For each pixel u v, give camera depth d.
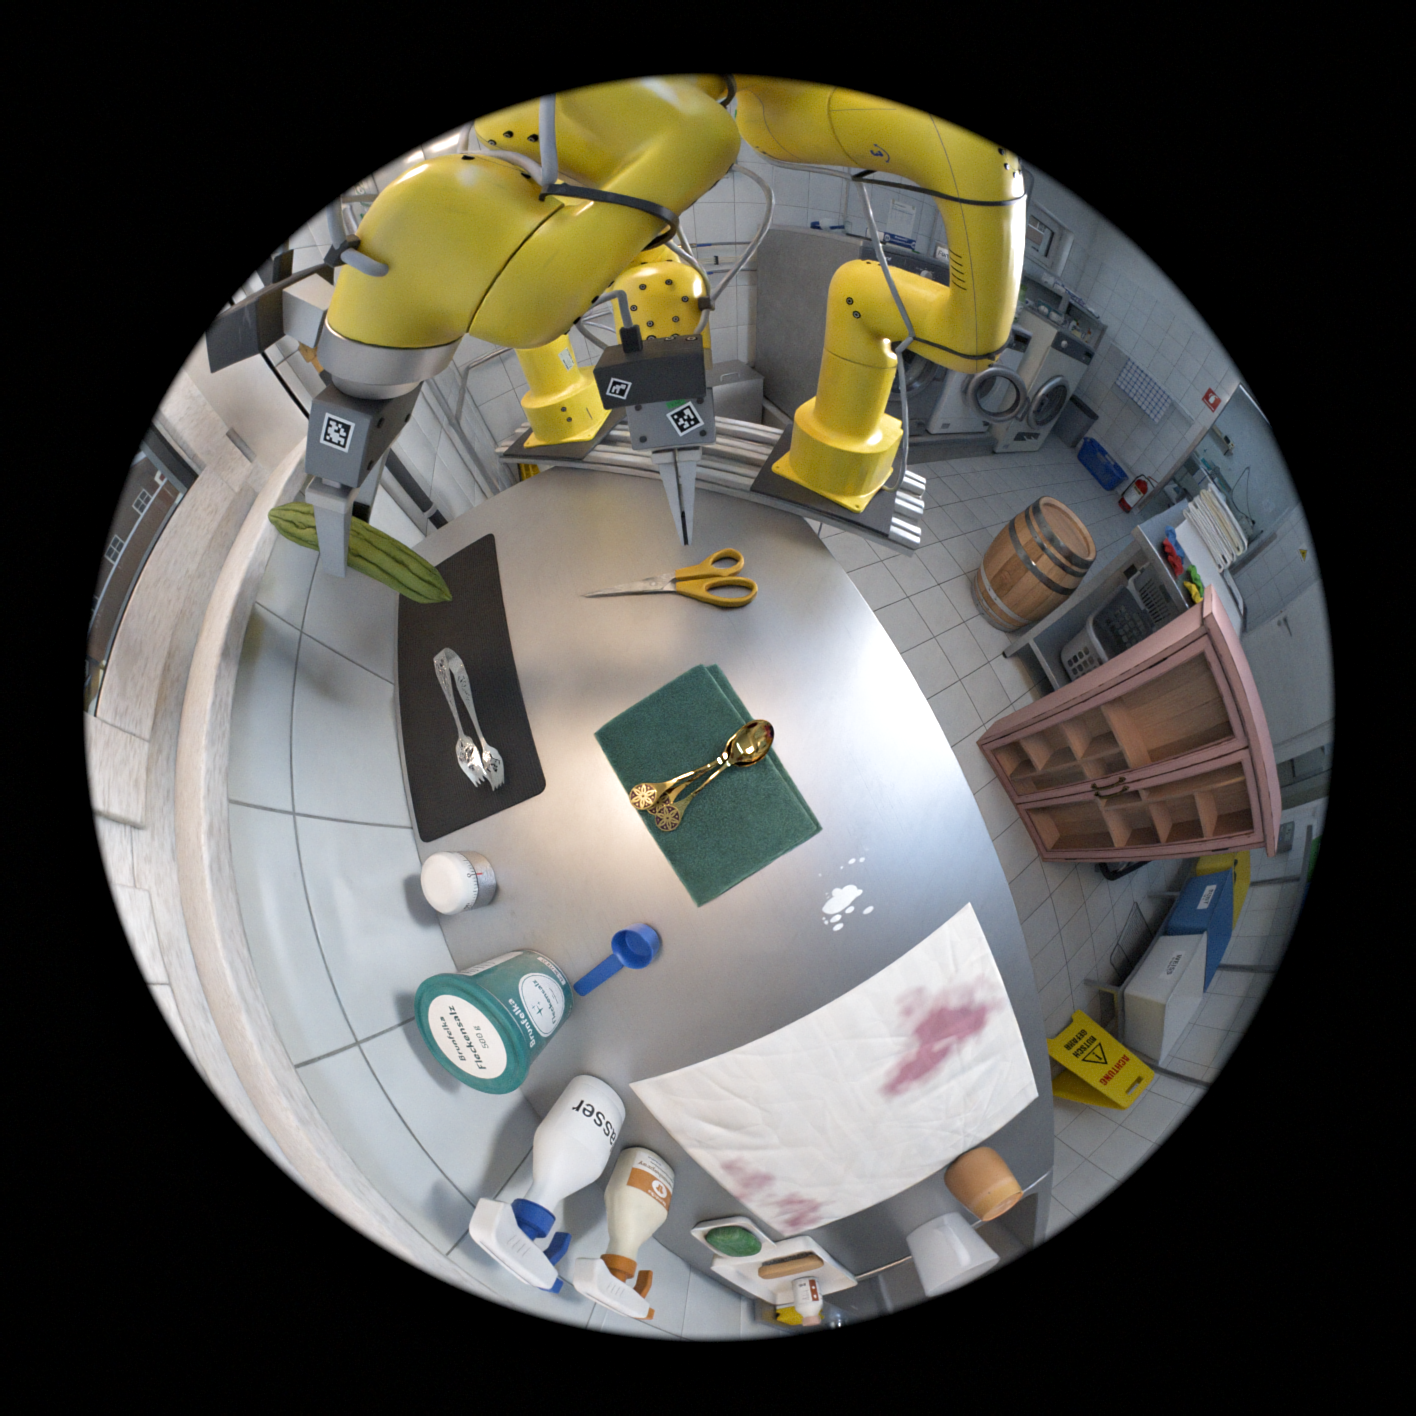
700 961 0.300
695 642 0.394
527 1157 0.171
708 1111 0.243
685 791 0.338
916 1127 0.207
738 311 1.264
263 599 0.185
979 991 0.262
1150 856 0.525
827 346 0.252
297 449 0.226
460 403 0.831
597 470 0.492
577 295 0.083
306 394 0.197
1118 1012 0.566
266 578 0.188
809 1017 0.275
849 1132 0.218
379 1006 0.173
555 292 0.076
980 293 0.095
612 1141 0.188
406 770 0.366
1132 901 0.902
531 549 0.450
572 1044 0.272
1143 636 0.905
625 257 0.075
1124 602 0.956
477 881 0.296
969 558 1.477
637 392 0.177
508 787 0.353
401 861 0.305
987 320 0.116
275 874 0.139
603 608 0.413
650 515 0.453
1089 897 0.966
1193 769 0.362
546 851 0.336
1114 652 1.086
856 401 0.289
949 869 0.310
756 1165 0.209
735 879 0.312
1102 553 1.512
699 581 0.403
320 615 0.278
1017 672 1.296
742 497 0.451
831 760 0.351
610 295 0.125
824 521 0.431
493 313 0.075
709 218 0.707
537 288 0.071
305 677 0.241
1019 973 0.261
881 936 0.296
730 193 0.575
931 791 0.335
